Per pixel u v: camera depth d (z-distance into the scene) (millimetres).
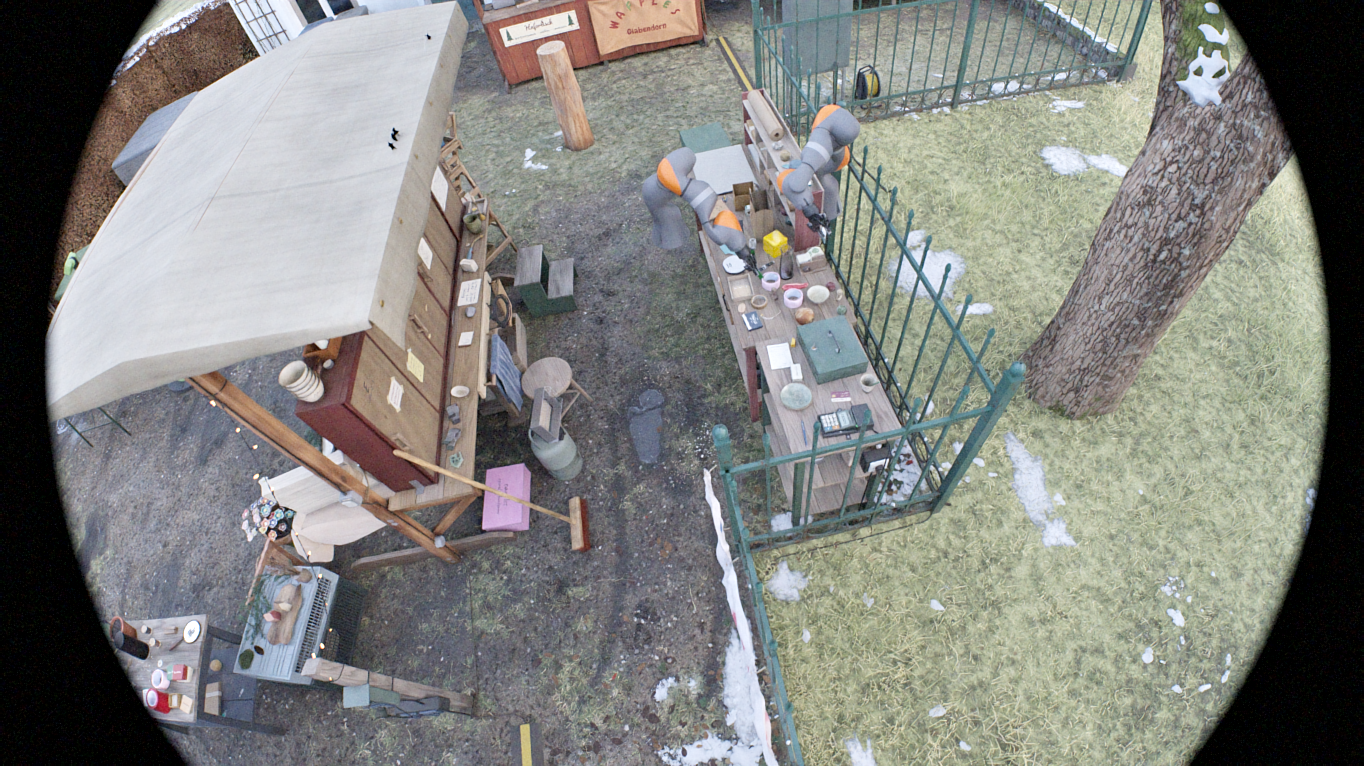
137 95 7192
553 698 2769
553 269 4415
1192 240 2174
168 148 2593
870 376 2512
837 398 2546
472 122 6480
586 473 3522
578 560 3195
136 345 1445
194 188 2045
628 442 3614
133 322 1520
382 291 1594
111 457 4168
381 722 2771
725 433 1966
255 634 2656
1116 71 5372
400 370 2568
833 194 3247
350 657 2972
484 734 2695
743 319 2975
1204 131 1923
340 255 1668
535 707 2751
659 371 3920
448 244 3591
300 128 2206
